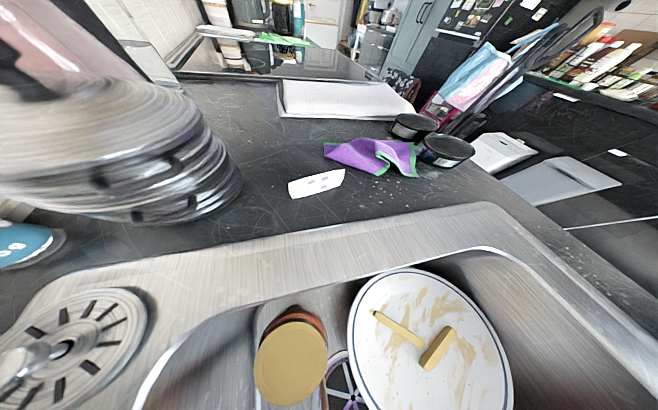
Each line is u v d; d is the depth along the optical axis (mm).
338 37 3825
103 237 137
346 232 162
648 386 114
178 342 102
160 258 128
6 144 60
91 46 184
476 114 1177
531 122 1088
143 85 96
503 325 189
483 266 197
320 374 131
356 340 175
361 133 300
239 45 587
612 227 892
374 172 222
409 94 1741
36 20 162
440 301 217
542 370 164
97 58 193
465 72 963
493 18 1105
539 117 1050
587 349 135
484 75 916
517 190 1053
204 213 144
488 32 1177
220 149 135
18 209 140
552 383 159
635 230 832
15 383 72
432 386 165
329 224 169
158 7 440
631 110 769
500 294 187
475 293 213
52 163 64
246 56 502
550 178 910
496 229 187
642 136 767
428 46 1563
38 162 62
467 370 176
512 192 238
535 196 982
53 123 65
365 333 182
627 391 121
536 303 160
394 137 304
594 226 946
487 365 177
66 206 89
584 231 982
